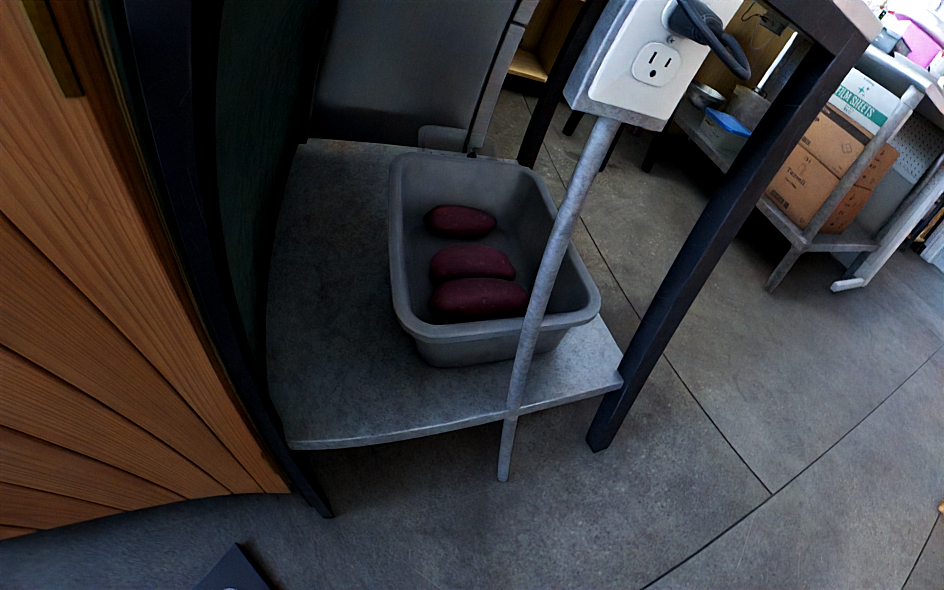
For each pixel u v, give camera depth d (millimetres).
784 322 1372
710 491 685
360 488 216
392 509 248
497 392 376
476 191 511
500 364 406
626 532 514
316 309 208
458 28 504
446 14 464
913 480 1067
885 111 1319
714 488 696
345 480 195
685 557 539
